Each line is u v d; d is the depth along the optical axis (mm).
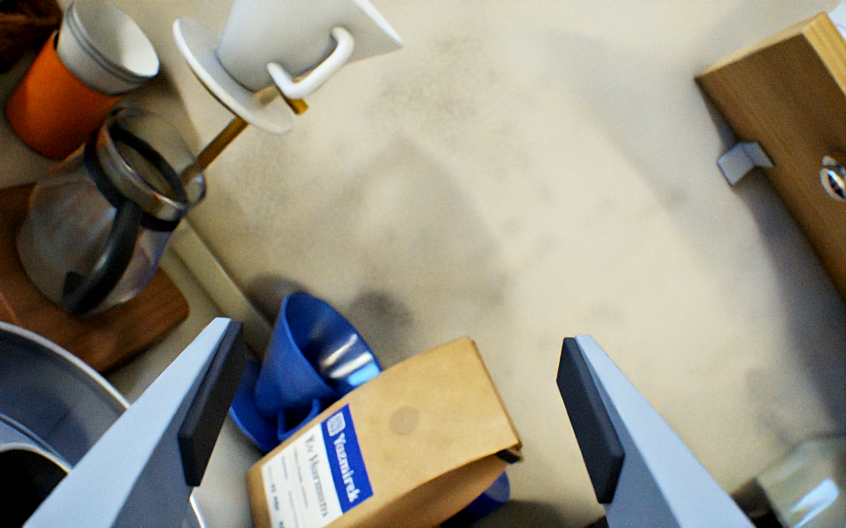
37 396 293
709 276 542
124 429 71
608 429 84
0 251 367
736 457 564
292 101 464
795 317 535
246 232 599
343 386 560
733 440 562
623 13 517
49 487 249
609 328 563
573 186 548
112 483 60
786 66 321
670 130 528
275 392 500
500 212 561
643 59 521
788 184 470
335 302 597
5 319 349
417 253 578
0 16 428
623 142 536
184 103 588
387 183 572
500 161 554
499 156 554
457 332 584
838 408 540
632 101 529
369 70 558
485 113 549
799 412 547
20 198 416
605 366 98
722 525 60
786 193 492
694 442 568
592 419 89
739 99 442
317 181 581
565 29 527
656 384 565
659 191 538
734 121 494
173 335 517
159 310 489
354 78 561
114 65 471
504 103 546
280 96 425
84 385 295
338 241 587
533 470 595
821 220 446
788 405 548
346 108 566
